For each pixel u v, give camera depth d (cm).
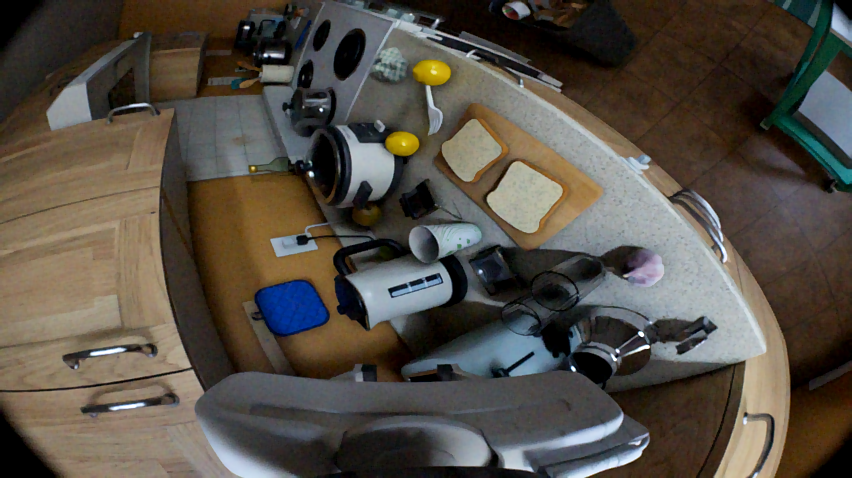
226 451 6.1
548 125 37.4
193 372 21.0
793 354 47.8
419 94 55.2
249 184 80.1
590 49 74.3
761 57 40.4
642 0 62.9
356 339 62.6
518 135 39.9
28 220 15.3
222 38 164.6
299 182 89.4
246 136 92.6
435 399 11.9
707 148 75.9
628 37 71.5
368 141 56.6
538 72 96.0
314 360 54.8
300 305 60.5
